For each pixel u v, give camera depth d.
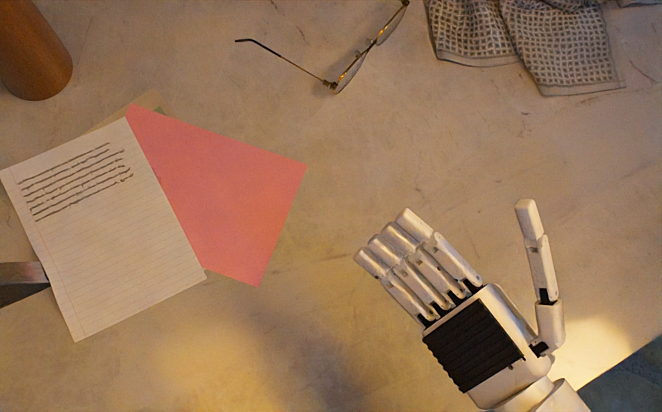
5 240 0.914
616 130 0.964
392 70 0.983
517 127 0.963
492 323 0.679
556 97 0.975
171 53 0.986
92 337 0.883
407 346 0.885
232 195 0.932
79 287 0.898
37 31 0.876
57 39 0.931
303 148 0.952
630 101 0.975
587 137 0.960
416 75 0.982
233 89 0.973
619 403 1.635
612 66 0.985
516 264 0.913
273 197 0.933
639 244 0.922
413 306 0.729
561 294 0.904
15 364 0.873
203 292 0.899
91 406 0.861
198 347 0.881
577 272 0.912
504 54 0.987
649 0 1.009
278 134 0.956
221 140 0.953
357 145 0.954
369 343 0.885
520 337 0.677
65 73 0.958
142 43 0.989
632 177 0.946
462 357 0.704
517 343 0.676
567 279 0.909
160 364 0.875
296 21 1.001
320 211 0.929
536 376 0.673
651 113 0.971
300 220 0.925
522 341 0.676
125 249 0.911
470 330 0.692
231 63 0.983
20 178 0.931
